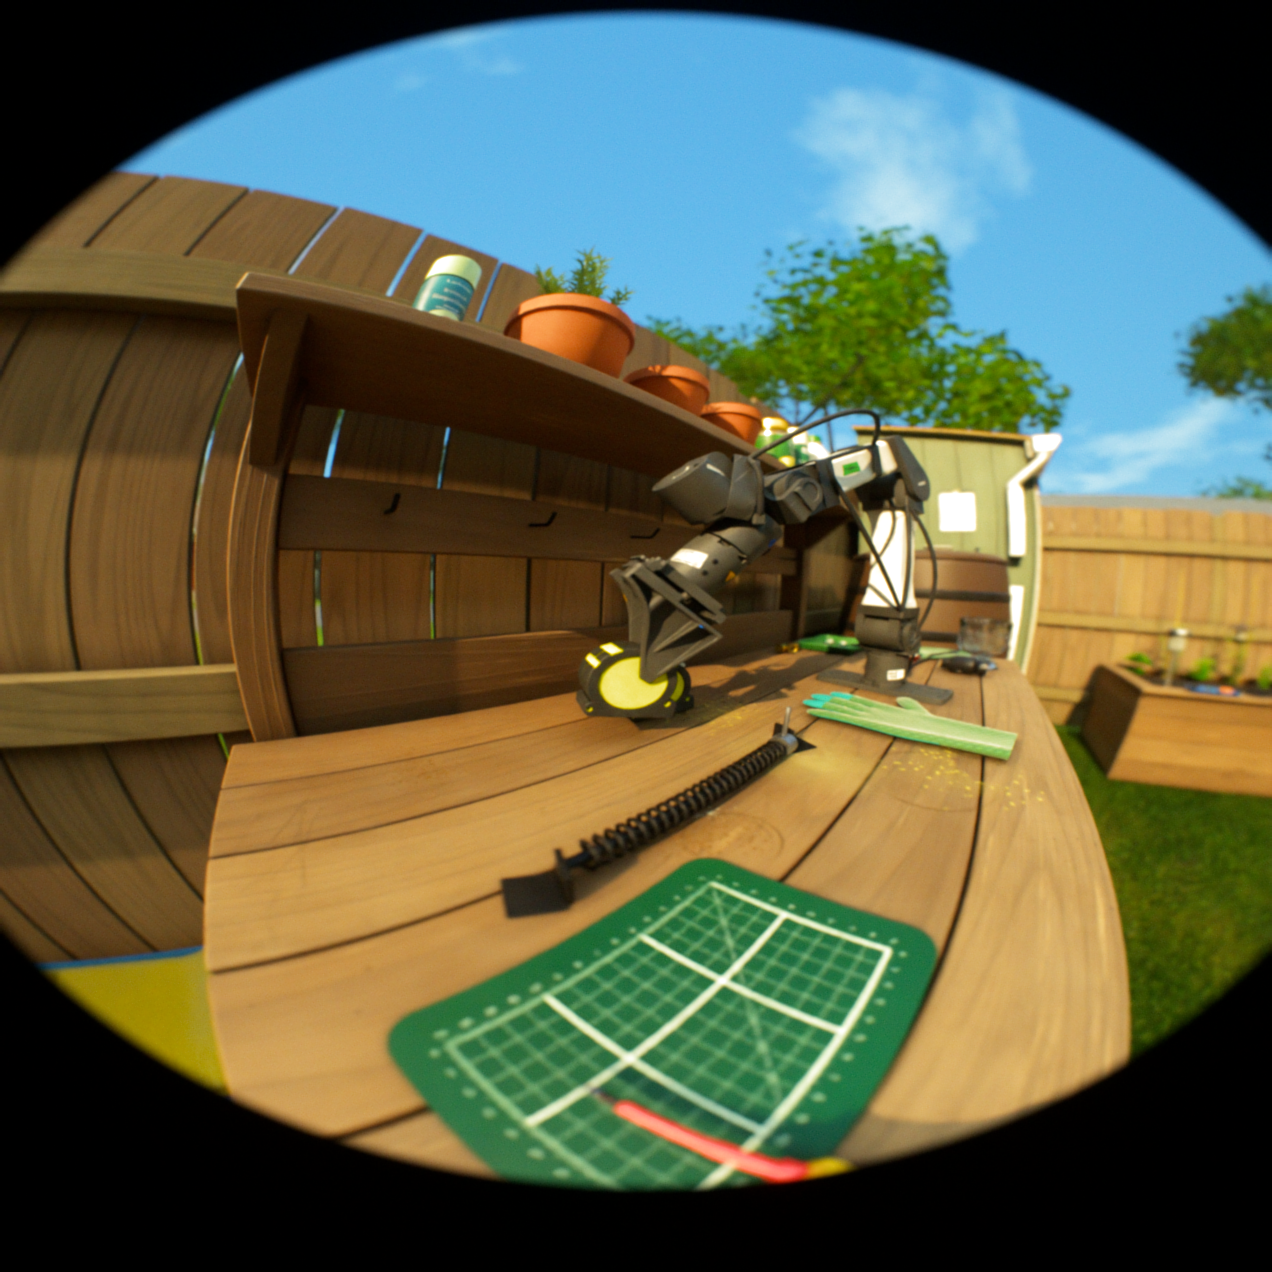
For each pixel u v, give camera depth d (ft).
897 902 0.380
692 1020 0.201
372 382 0.846
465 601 1.643
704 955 0.314
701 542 1.061
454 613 1.611
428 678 1.231
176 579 0.823
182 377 0.661
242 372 0.811
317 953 0.221
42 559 0.450
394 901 0.365
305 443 1.068
